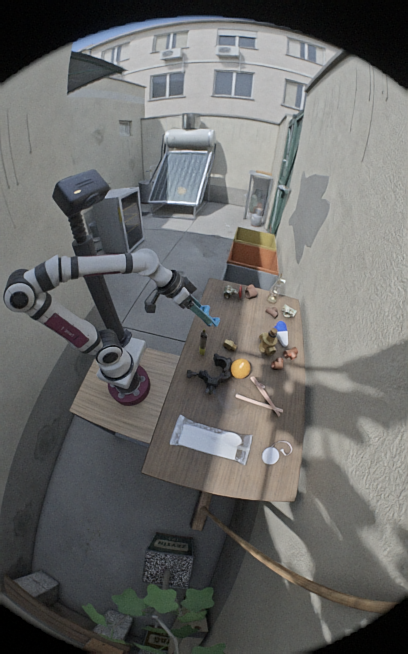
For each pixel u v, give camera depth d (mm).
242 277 1469
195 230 3014
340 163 456
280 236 1696
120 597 206
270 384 641
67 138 482
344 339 483
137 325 1806
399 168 165
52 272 287
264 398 613
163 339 1729
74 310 1124
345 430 373
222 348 716
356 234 436
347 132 318
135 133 2635
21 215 518
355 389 384
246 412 585
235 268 1421
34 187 504
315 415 546
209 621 281
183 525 922
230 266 1418
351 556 139
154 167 3576
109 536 811
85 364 1367
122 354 597
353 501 237
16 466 679
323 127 505
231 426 559
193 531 899
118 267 368
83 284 1144
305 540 296
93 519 867
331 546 206
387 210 269
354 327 440
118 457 1157
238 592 355
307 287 857
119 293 2052
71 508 880
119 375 596
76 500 925
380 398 287
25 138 275
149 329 1785
